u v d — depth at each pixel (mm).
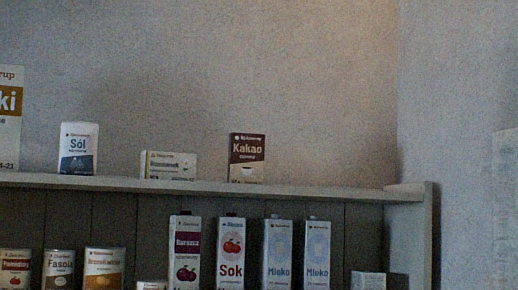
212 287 2093
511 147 1669
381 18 2322
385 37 2320
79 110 2077
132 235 2053
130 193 2062
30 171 2004
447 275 1956
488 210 1788
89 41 2100
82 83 2085
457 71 1968
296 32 2251
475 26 1895
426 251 1975
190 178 1948
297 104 2232
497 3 1804
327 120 2250
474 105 1877
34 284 1981
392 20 2331
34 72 2057
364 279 2000
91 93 2089
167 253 2072
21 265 1872
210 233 2105
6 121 1849
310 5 2269
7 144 1846
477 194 1839
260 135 2006
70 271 1904
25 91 2046
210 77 2175
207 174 2148
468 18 1930
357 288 2043
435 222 2034
